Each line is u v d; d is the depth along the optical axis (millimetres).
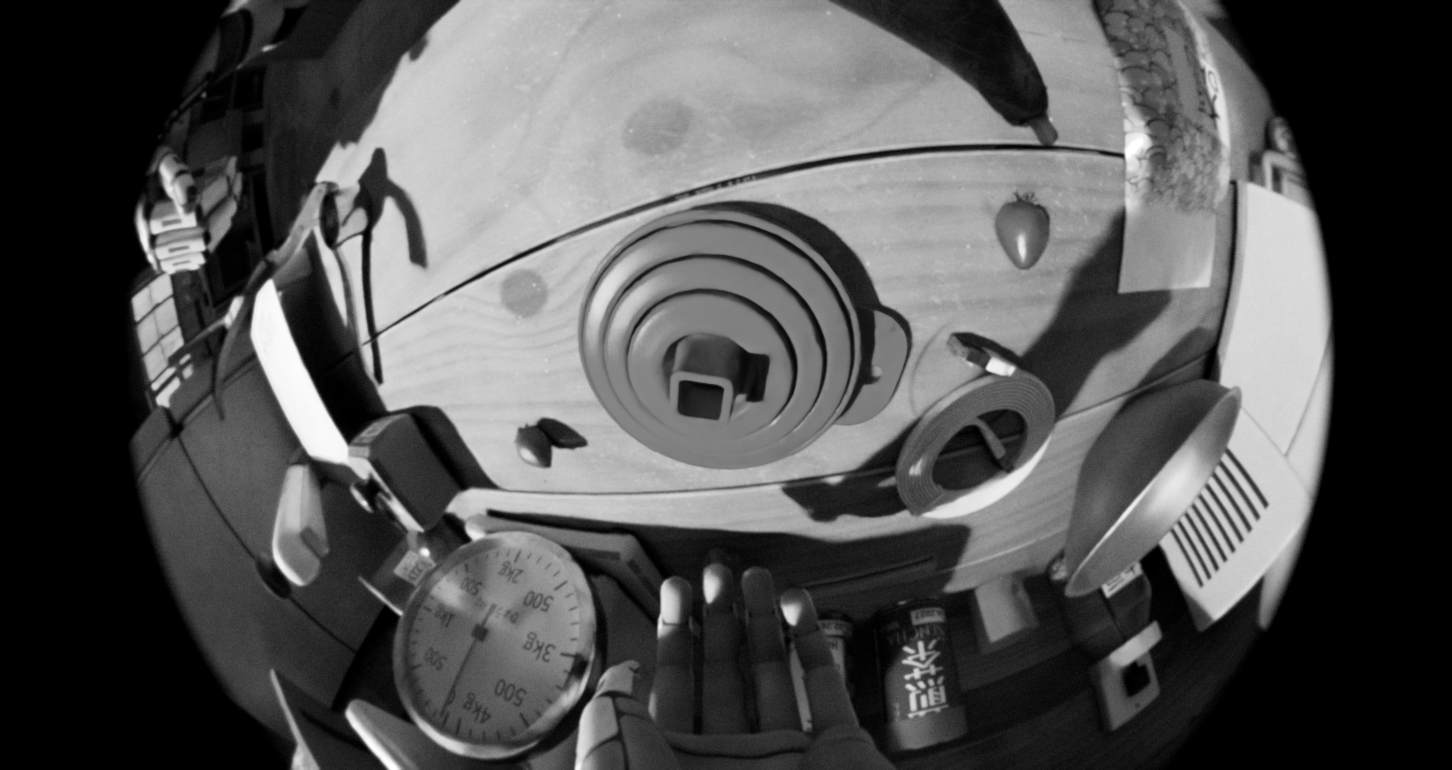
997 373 132
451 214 136
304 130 691
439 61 96
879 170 113
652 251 119
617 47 99
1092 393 140
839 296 125
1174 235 81
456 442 219
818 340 125
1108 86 63
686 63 102
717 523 213
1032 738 103
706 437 146
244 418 174
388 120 109
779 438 147
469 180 128
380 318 174
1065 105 79
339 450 194
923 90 95
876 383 148
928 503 179
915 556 214
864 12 70
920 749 161
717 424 122
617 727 52
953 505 179
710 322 121
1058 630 198
